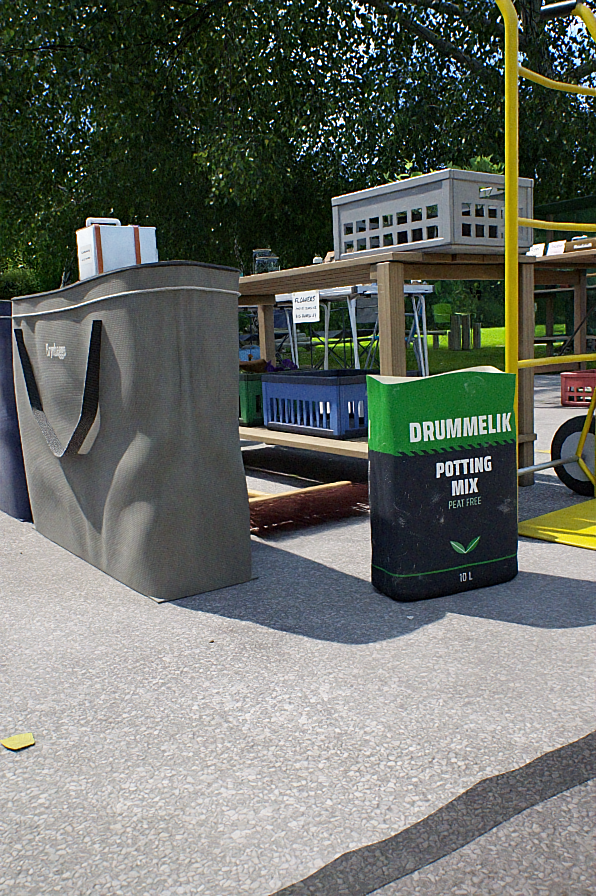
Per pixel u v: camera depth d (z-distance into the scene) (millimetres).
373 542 1304
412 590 1248
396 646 1084
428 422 1222
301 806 728
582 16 1751
